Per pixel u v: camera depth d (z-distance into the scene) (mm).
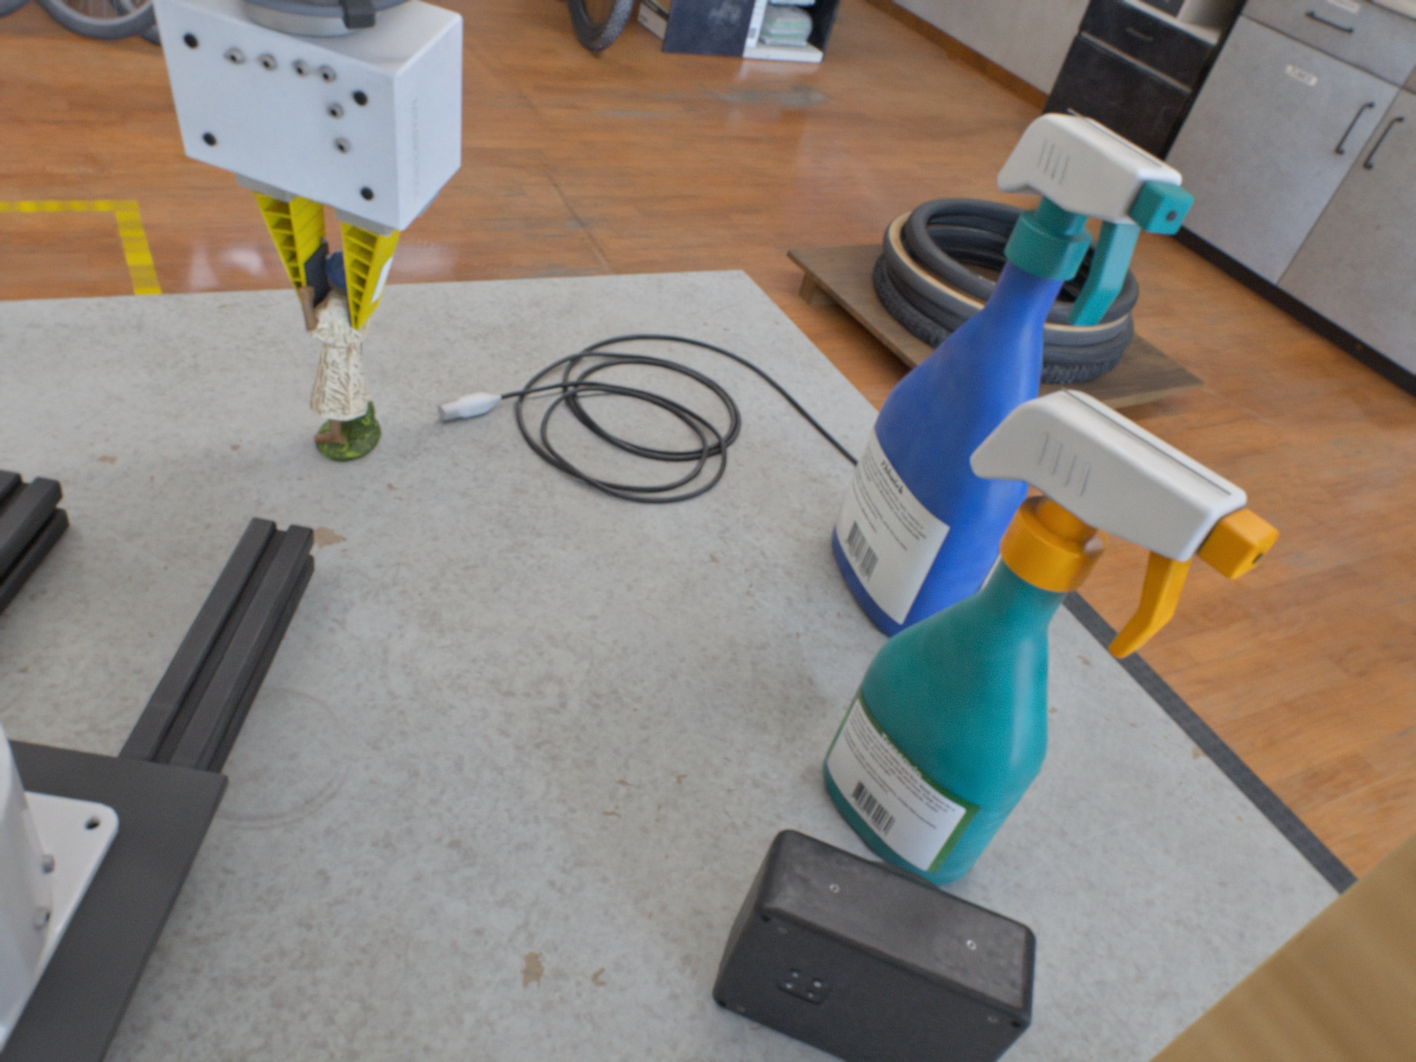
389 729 474
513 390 692
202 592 511
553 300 790
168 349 650
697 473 660
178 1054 359
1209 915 490
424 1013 385
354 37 424
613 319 787
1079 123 455
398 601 533
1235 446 2718
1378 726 2001
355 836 432
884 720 445
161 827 379
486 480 618
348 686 487
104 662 470
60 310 657
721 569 601
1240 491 334
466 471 620
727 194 3272
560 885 434
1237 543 323
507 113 3400
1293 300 3446
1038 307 487
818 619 586
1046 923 468
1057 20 4560
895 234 2676
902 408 552
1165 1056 99
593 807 466
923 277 2522
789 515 652
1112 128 3928
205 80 442
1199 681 1993
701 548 611
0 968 306
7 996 314
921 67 4824
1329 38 3154
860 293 2710
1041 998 440
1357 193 3152
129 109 2872
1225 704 1959
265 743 456
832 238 3184
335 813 438
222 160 471
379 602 530
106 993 334
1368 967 80
